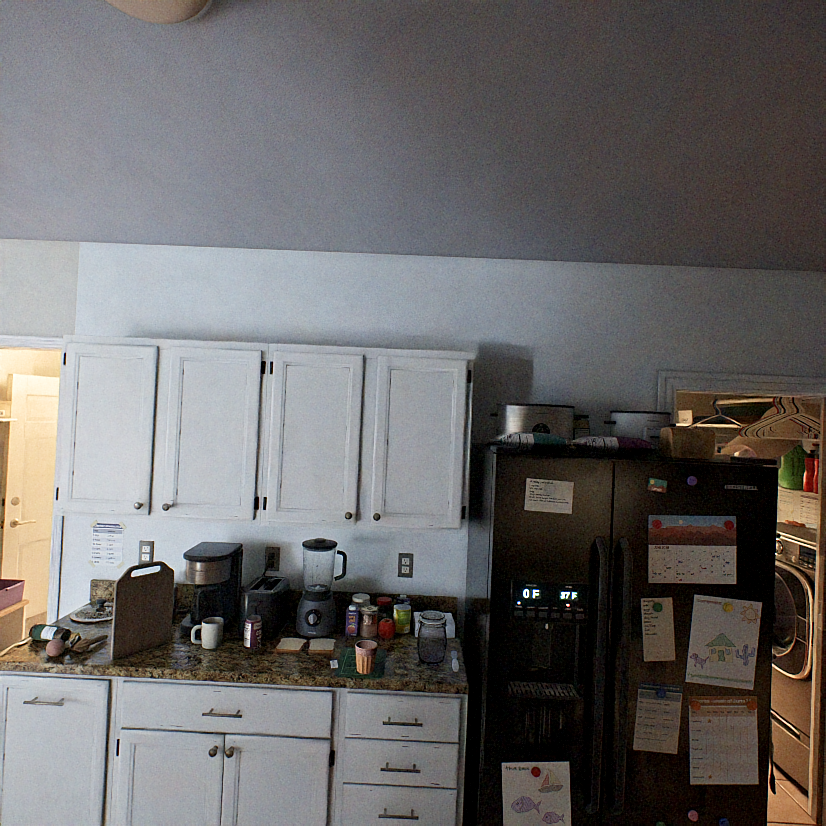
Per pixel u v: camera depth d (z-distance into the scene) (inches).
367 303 100.60
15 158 79.22
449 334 100.31
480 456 84.98
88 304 101.24
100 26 57.77
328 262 100.82
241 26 57.01
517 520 68.26
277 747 75.56
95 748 75.92
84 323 101.19
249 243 99.24
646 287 100.01
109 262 101.33
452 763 75.23
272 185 82.56
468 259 100.51
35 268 101.48
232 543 95.23
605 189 79.89
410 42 57.92
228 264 101.05
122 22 57.20
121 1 52.00
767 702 67.49
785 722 113.24
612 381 99.79
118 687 76.73
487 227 90.78
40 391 159.09
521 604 68.00
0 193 87.77
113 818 76.41
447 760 75.24
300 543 99.98
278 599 87.21
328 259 100.83
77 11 56.21
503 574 68.17
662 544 67.96
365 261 100.74
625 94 63.20
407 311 100.48
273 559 99.79
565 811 67.53
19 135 74.50
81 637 84.05
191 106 68.02
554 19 54.67
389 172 78.43
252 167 78.74
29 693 76.43
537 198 82.67
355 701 75.54
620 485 68.18
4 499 150.48
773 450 119.11
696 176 76.26
